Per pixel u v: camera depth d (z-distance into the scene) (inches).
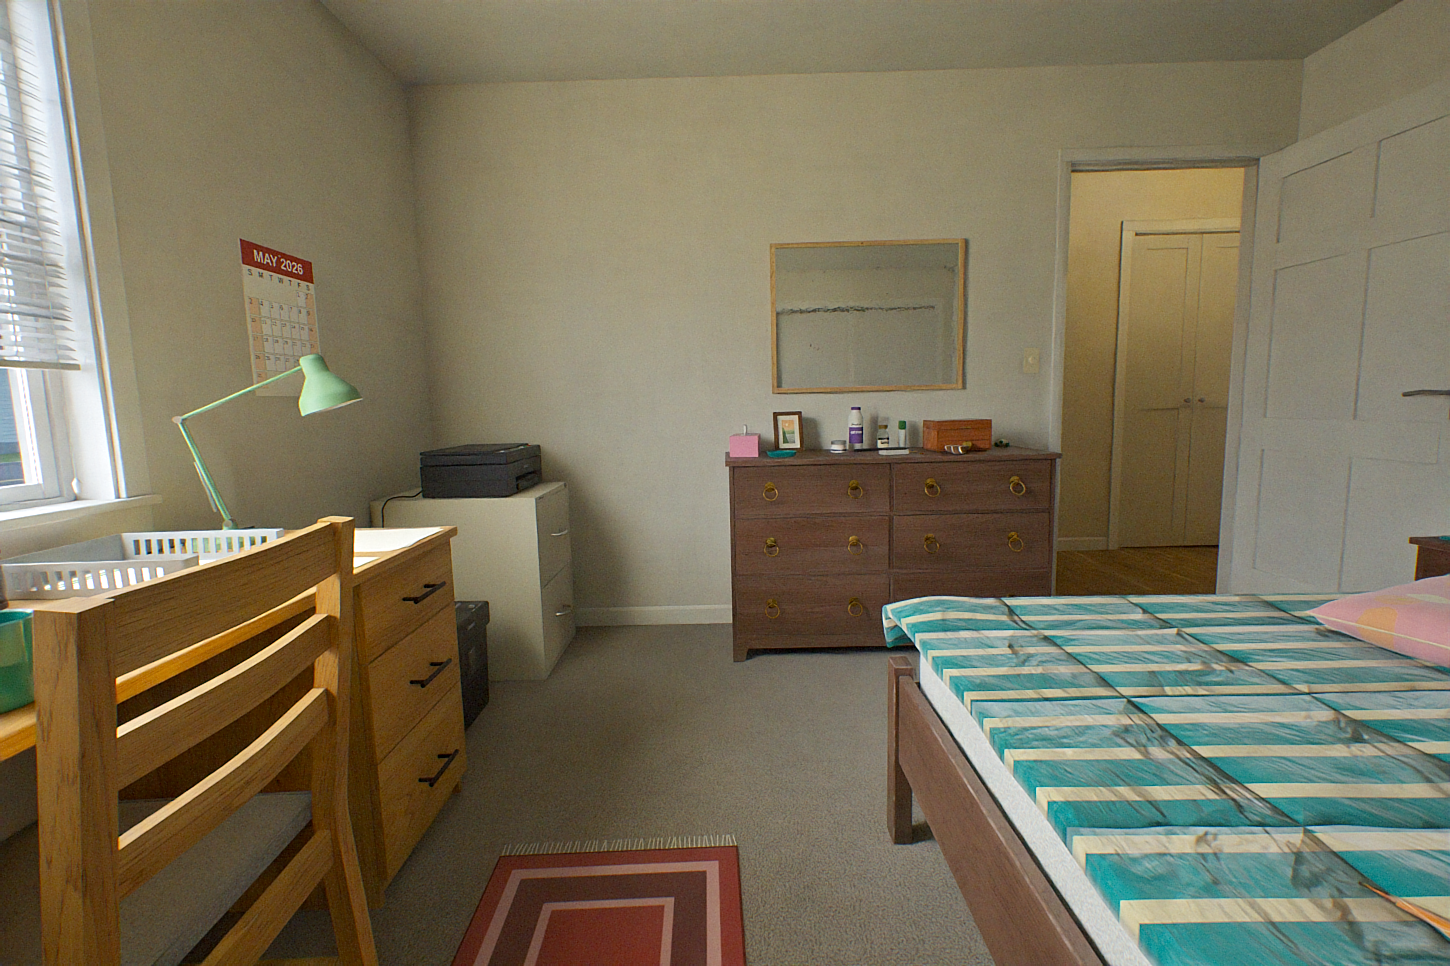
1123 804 27.37
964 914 48.91
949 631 47.81
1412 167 83.26
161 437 57.80
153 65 57.90
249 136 69.49
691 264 107.60
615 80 104.27
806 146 105.28
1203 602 52.45
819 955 45.63
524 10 85.46
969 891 39.25
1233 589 112.54
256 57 70.83
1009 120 104.61
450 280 108.15
